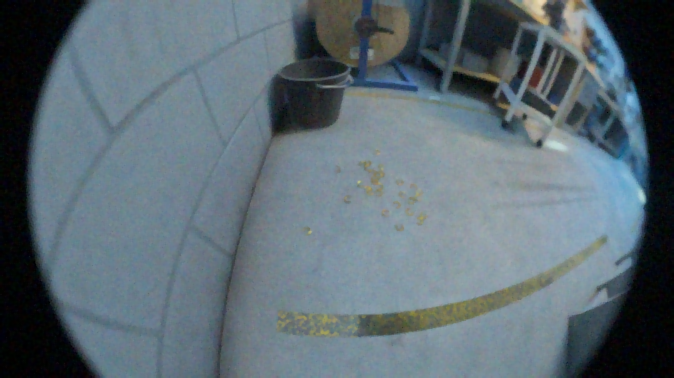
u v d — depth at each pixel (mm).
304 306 422
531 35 987
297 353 343
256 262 489
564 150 951
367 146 796
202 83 318
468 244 520
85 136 88
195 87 298
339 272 482
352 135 841
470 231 549
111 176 137
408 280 464
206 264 356
